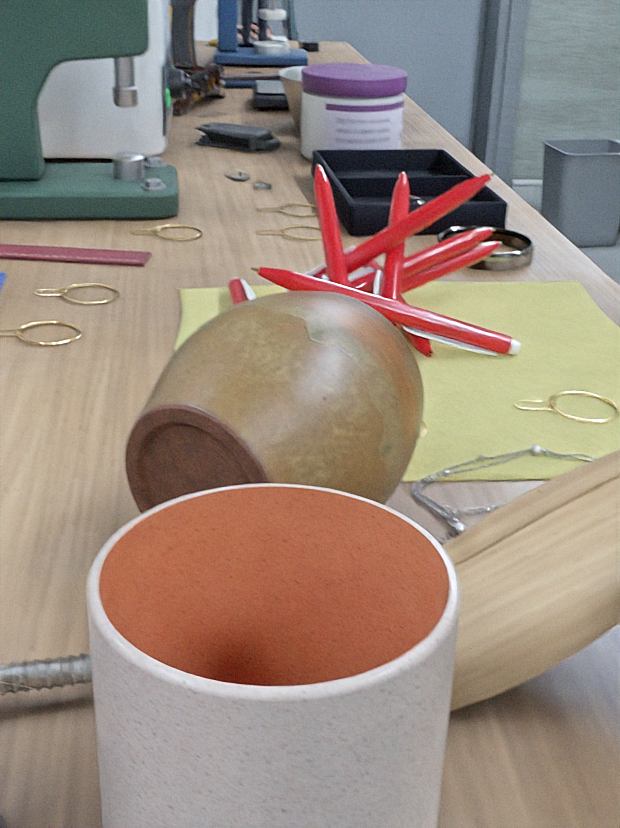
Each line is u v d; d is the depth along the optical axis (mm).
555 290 653
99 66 872
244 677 298
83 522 406
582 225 3781
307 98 918
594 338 584
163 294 630
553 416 497
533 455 461
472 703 322
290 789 212
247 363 341
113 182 777
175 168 824
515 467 452
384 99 902
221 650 291
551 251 726
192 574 276
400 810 229
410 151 892
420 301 630
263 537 278
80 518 408
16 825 276
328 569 280
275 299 368
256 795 212
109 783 237
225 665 294
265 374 339
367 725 211
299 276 534
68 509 414
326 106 903
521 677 310
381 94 897
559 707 321
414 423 372
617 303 638
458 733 310
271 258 696
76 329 576
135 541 256
